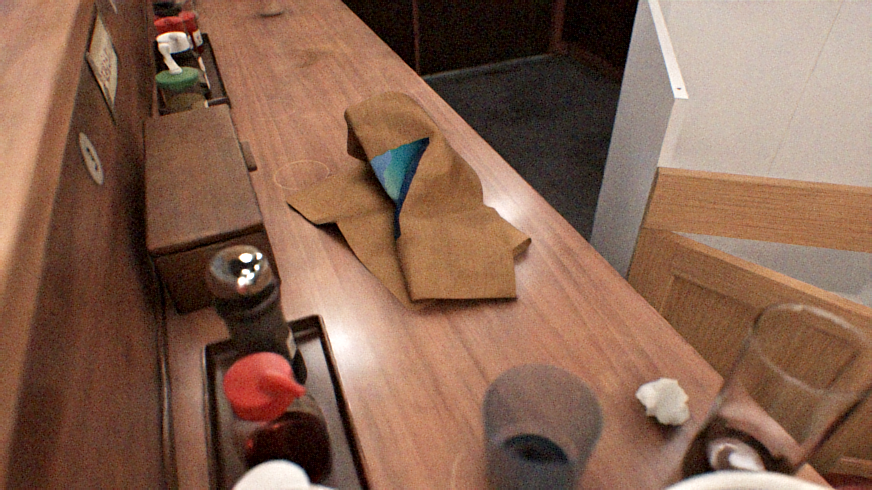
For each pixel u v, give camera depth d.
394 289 0.528
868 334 0.696
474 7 2.836
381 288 0.532
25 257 0.232
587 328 0.489
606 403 0.430
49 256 0.296
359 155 0.644
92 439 0.280
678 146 1.345
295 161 0.714
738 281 0.773
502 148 2.371
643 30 1.045
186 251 0.468
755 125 1.271
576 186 2.142
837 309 0.704
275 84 0.903
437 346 0.476
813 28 1.113
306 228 0.605
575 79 2.921
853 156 1.273
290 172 0.694
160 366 0.448
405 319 0.501
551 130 2.490
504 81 2.909
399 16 2.643
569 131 2.481
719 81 1.221
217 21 1.161
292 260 0.565
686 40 1.178
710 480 0.288
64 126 0.341
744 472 0.292
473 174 0.624
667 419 0.398
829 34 1.114
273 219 0.619
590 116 2.592
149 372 0.418
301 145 0.746
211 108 0.649
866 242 0.763
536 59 3.141
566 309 0.507
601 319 0.497
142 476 0.335
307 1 1.260
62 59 0.384
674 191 0.770
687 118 1.293
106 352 0.339
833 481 0.665
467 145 0.739
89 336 0.319
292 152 0.732
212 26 1.136
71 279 0.318
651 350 0.469
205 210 0.491
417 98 0.852
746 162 1.337
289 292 0.529
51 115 0.322
